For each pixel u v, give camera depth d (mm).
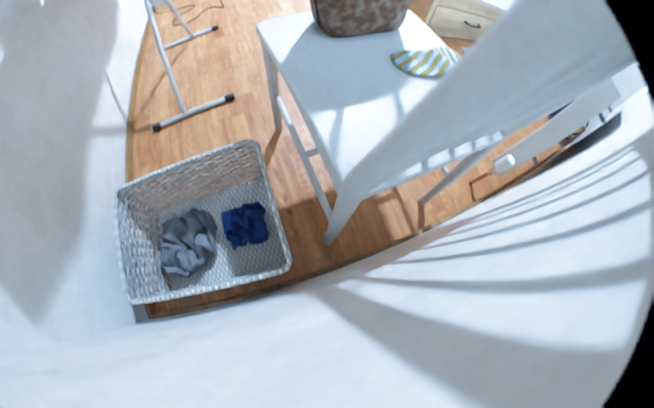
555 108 184
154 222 706
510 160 533
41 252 271
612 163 72
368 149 310
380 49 368
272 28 384
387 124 322
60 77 358
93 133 560
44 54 254
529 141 461
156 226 716
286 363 118
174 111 863
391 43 376
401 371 70
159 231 728
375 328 130
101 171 590
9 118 177
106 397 70
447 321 93
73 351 175
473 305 92
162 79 922
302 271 705
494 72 53
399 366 75
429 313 114
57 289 287
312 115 324
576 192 117
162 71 939
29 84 226
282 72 353
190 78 913
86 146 517
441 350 71
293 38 373
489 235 212
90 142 540
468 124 84
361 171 219
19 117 213
